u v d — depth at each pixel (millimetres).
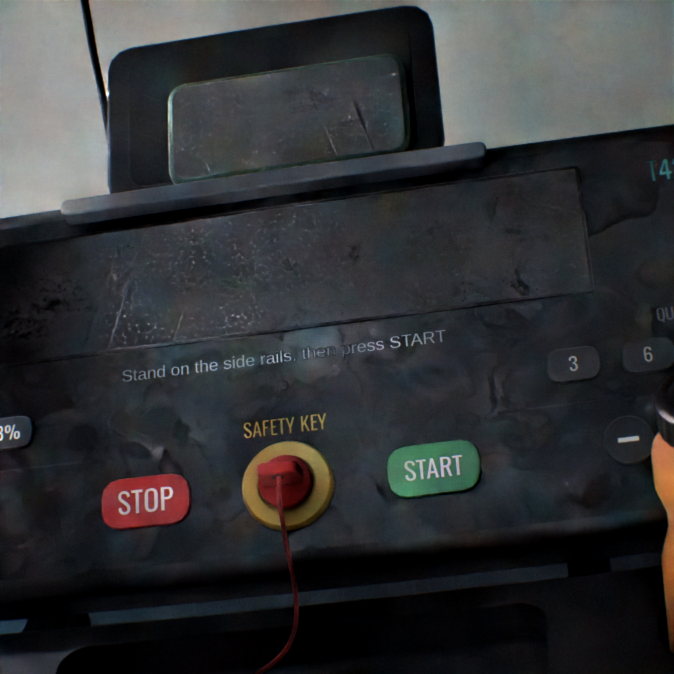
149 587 981
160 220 1066
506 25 1271
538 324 994
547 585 949
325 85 1069
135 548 985
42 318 1054
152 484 995
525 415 974
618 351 979
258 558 970
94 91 1317
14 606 997
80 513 1000
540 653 946
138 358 1032
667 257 995
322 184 1048
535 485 957
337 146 1050
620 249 1003
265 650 969
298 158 1052
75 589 985
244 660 974
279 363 1014
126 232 1066
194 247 1053
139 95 1103
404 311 1012
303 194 1055
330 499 973
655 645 887
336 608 966
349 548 963
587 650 894
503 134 1312
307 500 973
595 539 945
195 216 1062
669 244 998
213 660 975
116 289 1052
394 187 1045
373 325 1012
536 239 1014
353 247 1034
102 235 1068
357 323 1015
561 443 964
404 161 1035
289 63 1092
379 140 1047
